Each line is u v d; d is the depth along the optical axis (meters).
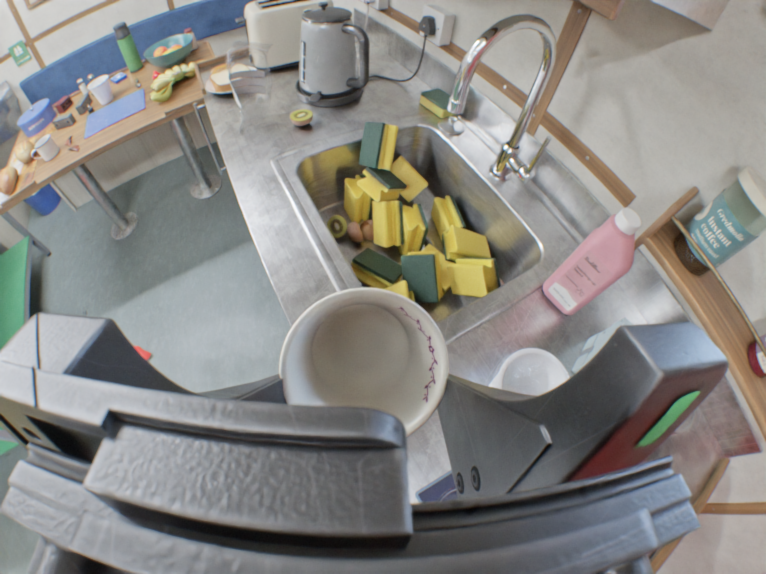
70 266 1.456
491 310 0.530
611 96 0.440
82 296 1.384
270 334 1.409
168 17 1.366
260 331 1.411
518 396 0.085
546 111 0.575
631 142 0.449
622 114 0.439
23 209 1.530
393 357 0.167
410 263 0.661
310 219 0.587
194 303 1.440
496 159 0.657
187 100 1.036
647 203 0.471
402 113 0.767
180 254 1.555
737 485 0.398
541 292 0.558
